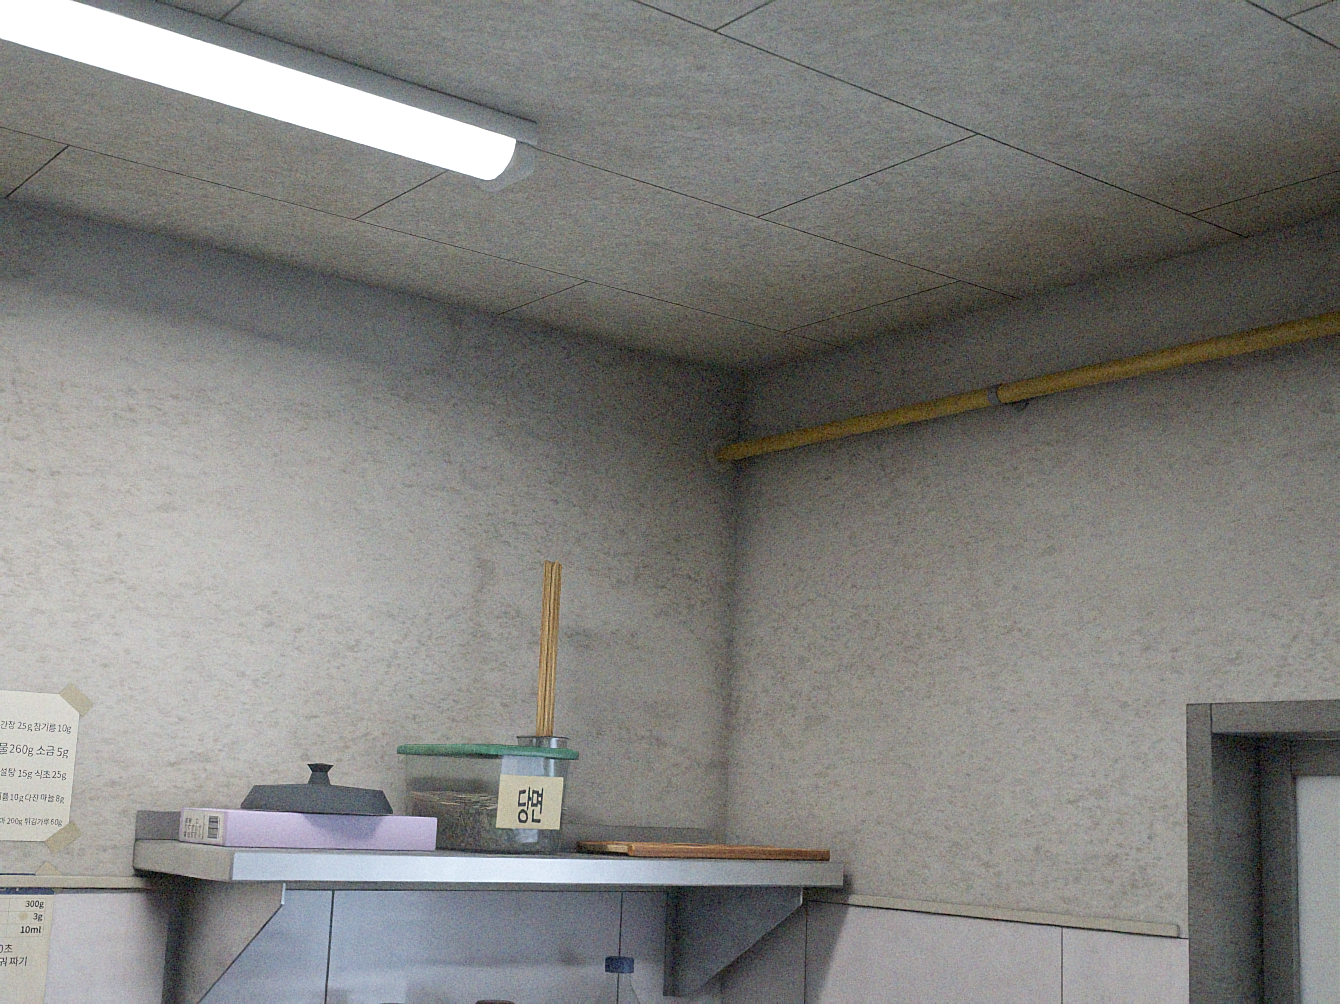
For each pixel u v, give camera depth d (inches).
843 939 81.57
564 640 84.65
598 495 86.89
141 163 65.72
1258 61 53.04
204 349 74.89
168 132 62.49
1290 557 65.36
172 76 53.01
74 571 70.37
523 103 58.57
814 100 57.32
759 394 92.20
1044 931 72.20
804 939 83.69
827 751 84.21
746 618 90.51
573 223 70.47
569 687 84.52
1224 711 66.64
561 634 84.58
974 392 77.21
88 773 69.81
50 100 60.01
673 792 87.67
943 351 81.61
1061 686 73.25
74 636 70.08
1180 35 51.52
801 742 85.80
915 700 79.96
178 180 67.40
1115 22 50.86
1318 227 66.34
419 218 70.64
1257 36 51.37
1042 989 71.87
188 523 73.57
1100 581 72.36
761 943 86.13
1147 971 67.91
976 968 74.86
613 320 84.32
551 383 85.89
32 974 67.55
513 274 77.63
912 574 81.23
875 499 83.94
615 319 84.13
